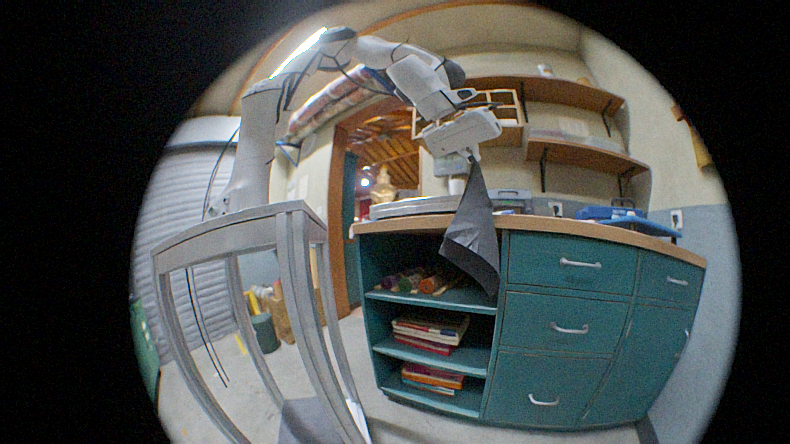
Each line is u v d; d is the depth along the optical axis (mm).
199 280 815
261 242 166
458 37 456
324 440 367
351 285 2058
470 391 805
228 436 131
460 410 691
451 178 977
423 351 743
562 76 452
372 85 837
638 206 573
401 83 206
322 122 1189
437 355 715
